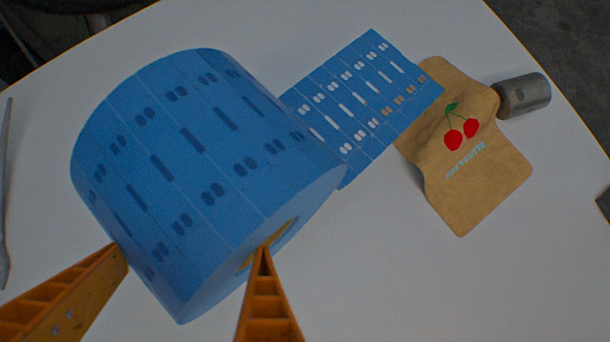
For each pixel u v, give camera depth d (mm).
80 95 499
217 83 147
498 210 433
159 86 138
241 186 126
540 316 390
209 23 532
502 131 467
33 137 479
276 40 518
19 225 437
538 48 1563
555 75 1517
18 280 414
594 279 400
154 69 141
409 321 396
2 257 410
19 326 85
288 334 100
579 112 1454
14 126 486
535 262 411
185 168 127
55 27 1169
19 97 503
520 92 429
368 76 277
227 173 127
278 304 111
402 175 450
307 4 539
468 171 449
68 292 106
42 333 89
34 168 464
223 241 120
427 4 536
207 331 396
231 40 520
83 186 144
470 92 446
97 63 516
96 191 138
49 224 438
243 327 96
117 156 131
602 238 417
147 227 128
